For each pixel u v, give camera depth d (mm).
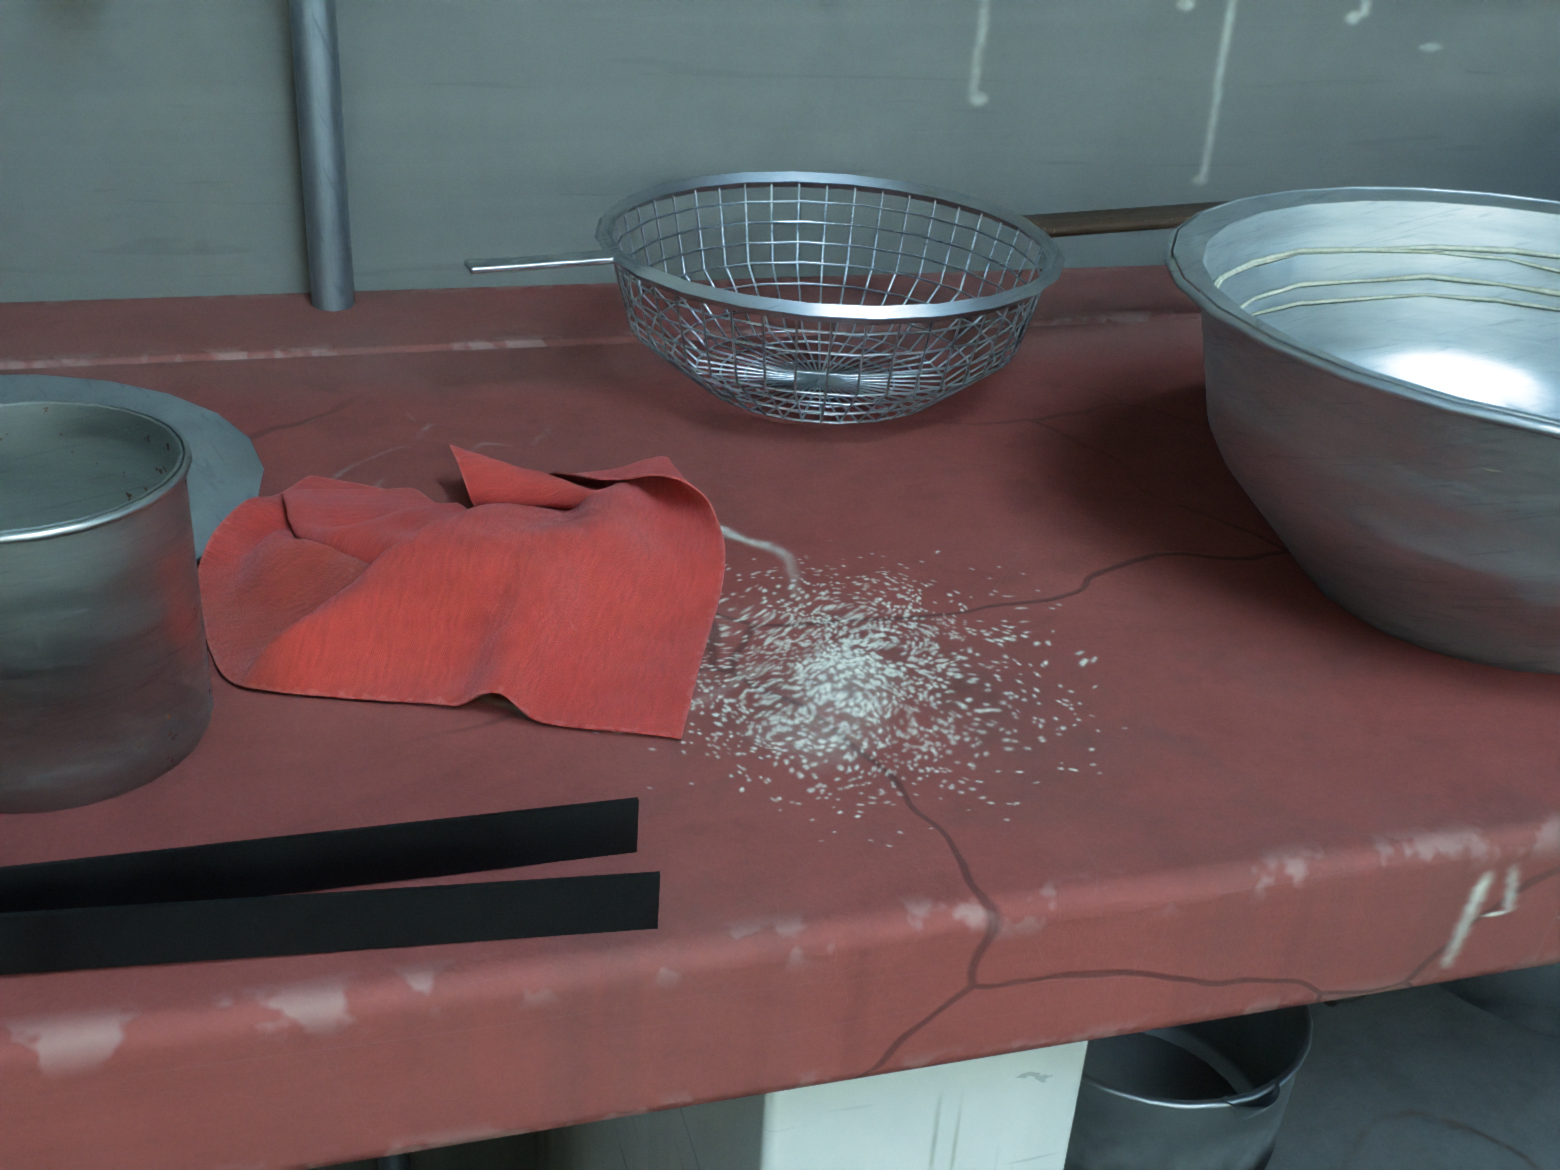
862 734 545
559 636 563
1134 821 511
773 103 908
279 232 870
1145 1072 951
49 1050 408
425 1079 443
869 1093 535
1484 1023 1005
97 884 439
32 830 477
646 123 894
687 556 627
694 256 937
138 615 474
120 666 475
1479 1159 910
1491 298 732
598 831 477
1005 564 656
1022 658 594
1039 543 674
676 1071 466
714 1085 473
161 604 481
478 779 511
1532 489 522
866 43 906
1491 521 536
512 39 856
